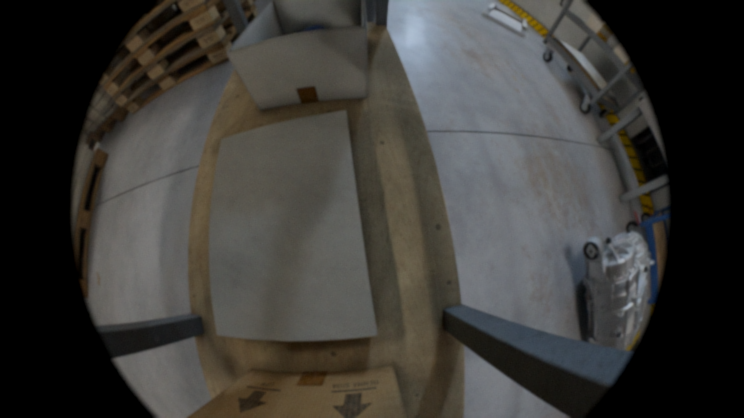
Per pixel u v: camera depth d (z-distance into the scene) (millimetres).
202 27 562
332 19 473
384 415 163
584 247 443
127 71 659
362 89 437
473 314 264
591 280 426
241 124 450
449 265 359
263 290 286
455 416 261
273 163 348
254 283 288
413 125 445
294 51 310
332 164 347
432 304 339
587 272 471
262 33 370
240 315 271
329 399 206
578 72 682
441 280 352
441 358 308
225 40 743
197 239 363
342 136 364
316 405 190
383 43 553
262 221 318
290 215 321
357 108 458
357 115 451
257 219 318
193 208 383
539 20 1104
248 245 305
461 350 311
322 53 326
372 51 536
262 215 320
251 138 365
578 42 803
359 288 291
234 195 330
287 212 322
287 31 489
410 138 434
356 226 318
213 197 329
